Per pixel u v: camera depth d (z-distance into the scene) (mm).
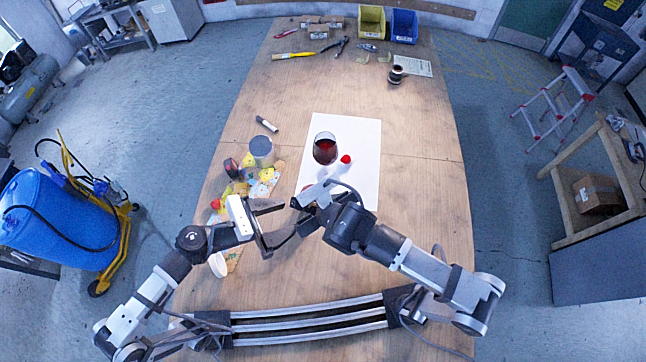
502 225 1696
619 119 1059
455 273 342
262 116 1100
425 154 987
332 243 414
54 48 2913
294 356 679
